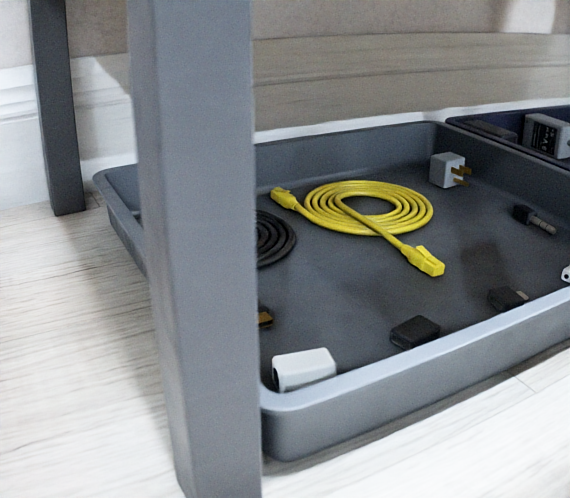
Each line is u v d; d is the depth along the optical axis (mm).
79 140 597
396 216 540
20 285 447
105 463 287
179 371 217
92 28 571
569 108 799
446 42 778
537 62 866
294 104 699
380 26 728
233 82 181
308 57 690
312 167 630
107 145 614
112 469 284
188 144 183
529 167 570
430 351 291
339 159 642
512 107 875
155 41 165
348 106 736
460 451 294
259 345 377
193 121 180
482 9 793
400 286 442
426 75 773
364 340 381
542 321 343
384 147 665
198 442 233
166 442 303
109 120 604
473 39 799
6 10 522
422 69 768
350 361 362
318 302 423
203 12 168
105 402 330
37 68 501
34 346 376
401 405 308
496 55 824
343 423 290
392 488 274
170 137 179
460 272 460
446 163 607
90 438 303
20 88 553
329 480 280
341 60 710
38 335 387
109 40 584
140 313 415
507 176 598
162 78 170
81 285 448
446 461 289
